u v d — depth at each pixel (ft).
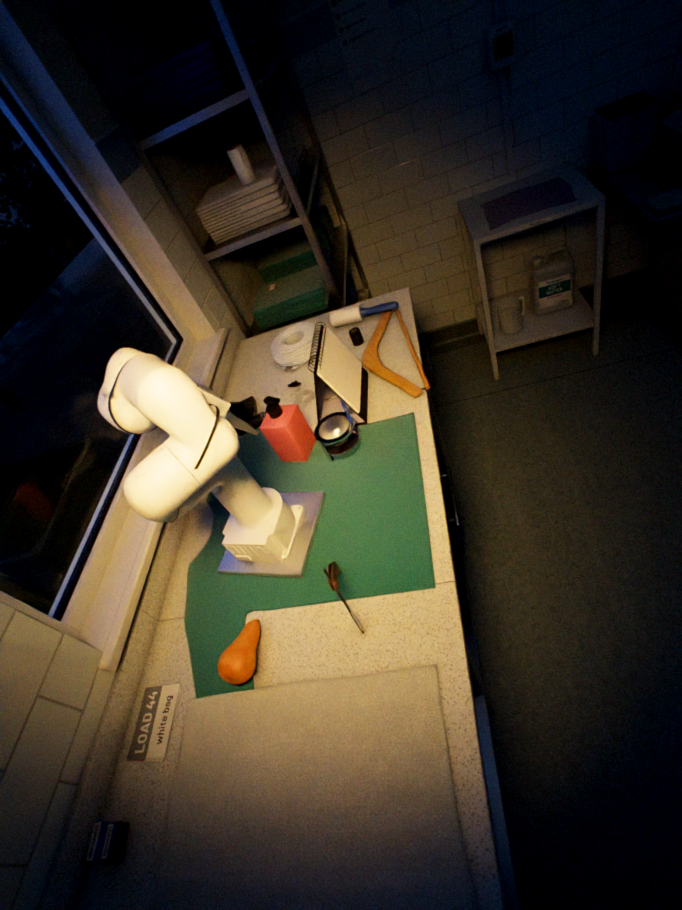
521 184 6.598
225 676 2.590
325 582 2.941
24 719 2.267
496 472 6.556
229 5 5.464
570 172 6.304
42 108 3.591
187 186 5.193
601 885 3.640
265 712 2.524
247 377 4.925
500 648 5.043
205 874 2.131
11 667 2.263
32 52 3.342
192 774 2.446
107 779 2.570
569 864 3.777
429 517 2.983
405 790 2.067
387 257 7.696
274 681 2.640
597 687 4.488
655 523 5.296
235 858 2.130
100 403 2.370
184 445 1.992
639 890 3.553
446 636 2.459
